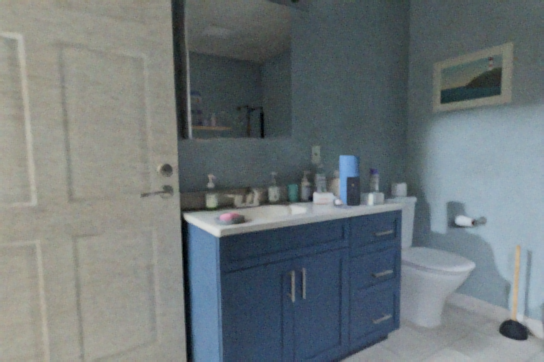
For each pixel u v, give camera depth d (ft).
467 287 7.365
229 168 5.824
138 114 4.529
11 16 3.720
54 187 4.052
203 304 4.544
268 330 4.451
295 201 6.116
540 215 6.118
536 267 6.220
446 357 5.648
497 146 6.672
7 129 3.774
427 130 7.972
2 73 3.717
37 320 4.067
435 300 6.467
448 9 7.360
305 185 6.308
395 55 8.000
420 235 8.308
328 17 6.794
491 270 6.910
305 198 6.331
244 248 4.161
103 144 4.319
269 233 4.319
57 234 4.102
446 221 7.696
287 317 4.579
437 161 7.799
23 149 3.878
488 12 6.668
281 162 6.415
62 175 4.089
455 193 7.473
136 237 4.627
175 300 4.988
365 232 5.362
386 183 8.153
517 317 6.508
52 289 4.114
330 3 6.797
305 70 6.572
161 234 4.805
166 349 4.965
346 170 5.746
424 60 7.930
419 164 8.213
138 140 4.551
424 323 6.667
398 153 8.323
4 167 3.782
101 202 4.347
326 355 5.043
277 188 5.982
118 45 4.329
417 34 8.047
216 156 5.676
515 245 6.500
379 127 7.870
